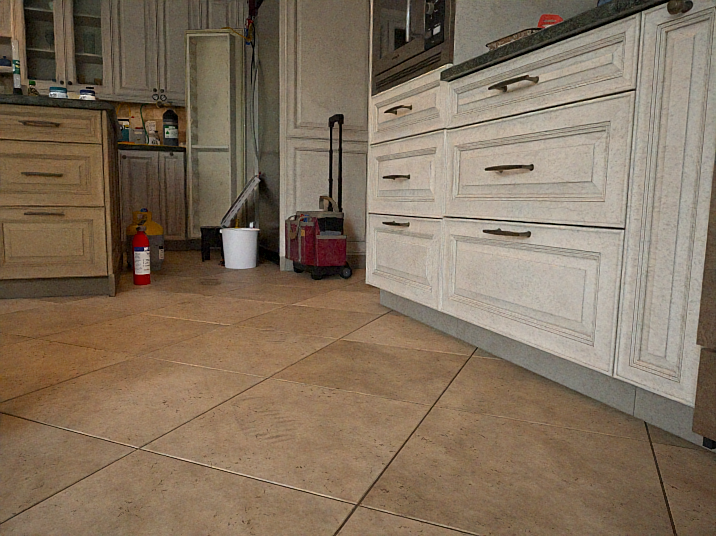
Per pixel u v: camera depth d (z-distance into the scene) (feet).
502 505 2.790
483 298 5.331
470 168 5.424
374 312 7.571
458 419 3.891
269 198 12.526
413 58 6.462
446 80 5.707
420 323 6.936
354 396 4.316
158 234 11.354
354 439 3.538
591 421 3.890
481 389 4.525
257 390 4.413
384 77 7.233
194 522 2.597
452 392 4.442
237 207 13.087
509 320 4.919
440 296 6.036
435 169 6.055
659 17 3.417
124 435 3.531
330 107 11.670
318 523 2.609
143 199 15.000
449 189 5.825
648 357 3.598
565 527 2.605
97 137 8.042
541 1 6.075
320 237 10.188
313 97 11.502
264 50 12.527
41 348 5.497
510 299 4.901
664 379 3.460
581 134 4.096
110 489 2.874
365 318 7.174
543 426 3.790
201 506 2.734
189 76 14.485
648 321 3.586
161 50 15.681
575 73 4.099
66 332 6.160
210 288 9.334
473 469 3.164
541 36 4.272
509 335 4.920
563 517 2.689
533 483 3.014
